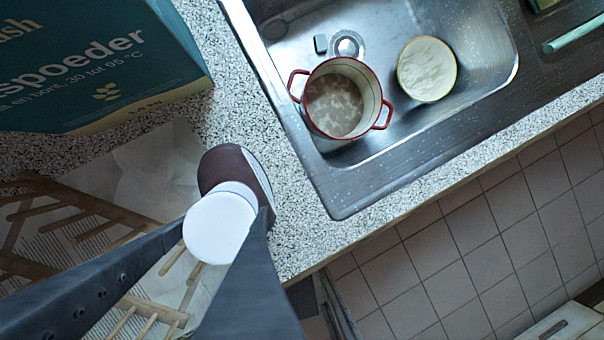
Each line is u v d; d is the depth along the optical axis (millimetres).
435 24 516
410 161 397
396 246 1400
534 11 413
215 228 131
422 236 1417
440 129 400
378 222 401
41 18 129
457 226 1444
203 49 343
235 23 342
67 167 331
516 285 1539
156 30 179
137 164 343
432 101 510
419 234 1414
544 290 1573
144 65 218
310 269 392
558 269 1576
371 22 543
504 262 1512
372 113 498
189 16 337
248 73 354
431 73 551
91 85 212
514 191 1479
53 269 335
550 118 430
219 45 345
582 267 1602
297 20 521
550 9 417
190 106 347
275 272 71
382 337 1436
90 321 74
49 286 69
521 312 1562
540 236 1533
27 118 218
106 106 265
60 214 334
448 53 512
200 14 339
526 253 1529
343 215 387
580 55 425
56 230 335
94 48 169
